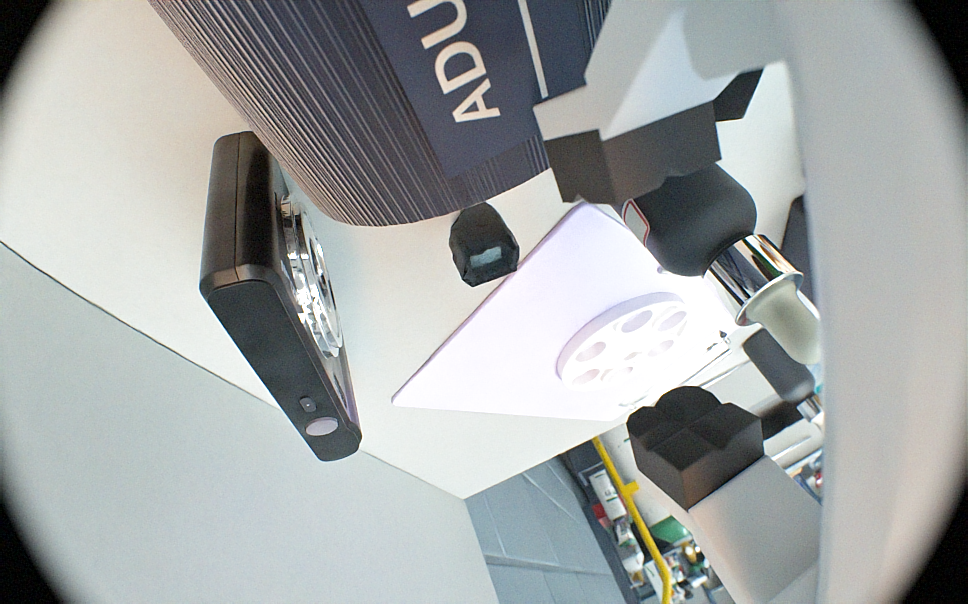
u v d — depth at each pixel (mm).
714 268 116
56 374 112
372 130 76
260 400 204
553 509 1323
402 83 68
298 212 114
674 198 122
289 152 85
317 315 109
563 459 3498
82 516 100
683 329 285
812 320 102
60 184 107
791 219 242
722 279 114
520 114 79
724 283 114
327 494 217
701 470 70
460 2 62
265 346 99
